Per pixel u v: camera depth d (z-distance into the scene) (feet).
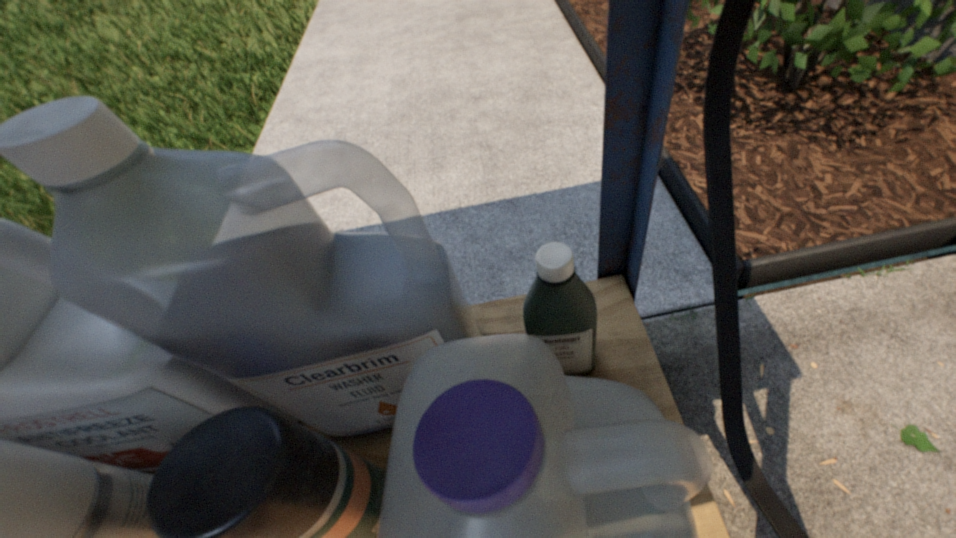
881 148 2.950
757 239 2.465
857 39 2.153
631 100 0.996
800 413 1.883
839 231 2.423
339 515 0.711
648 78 0.959
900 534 1.576
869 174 2.682
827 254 2.292
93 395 0.840
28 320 0.832
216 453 0.581
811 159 2.902
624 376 1.299
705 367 2.060
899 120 3.066
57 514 0.537
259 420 0.606
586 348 1.142
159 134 3.892
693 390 1.994
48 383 0.807
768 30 2.437
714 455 1.807
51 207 3.225
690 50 4.050
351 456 0.789
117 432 0.980
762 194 2.651
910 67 2.193
